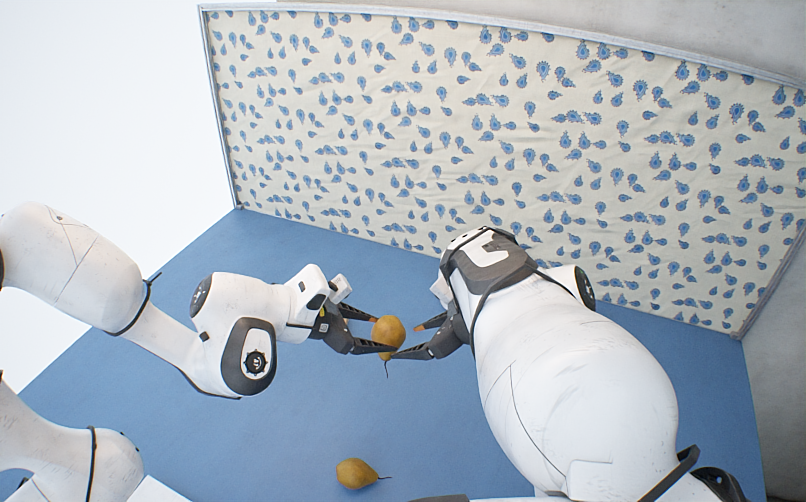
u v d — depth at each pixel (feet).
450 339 2.283
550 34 3.171
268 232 5.156
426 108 3.921
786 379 4.147
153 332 2.034
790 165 2.941
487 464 3.015
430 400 3.446
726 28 2.747
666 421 0.652
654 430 0.641
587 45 3.111
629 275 4.079
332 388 3.510
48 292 1.498
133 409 3.223
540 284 1.142
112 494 1.595
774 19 2.567
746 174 3.134
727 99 2.902
